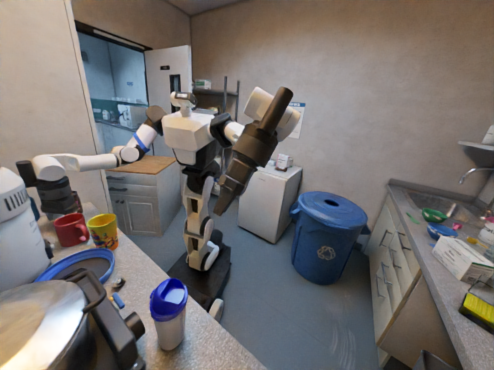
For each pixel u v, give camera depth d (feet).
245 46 7.207
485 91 4.134
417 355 3.030
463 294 1.979
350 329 4.052
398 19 4.641
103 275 1.660
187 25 8.383
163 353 1.260
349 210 4.619
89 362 1.034
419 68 4.638
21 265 1.488
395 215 4.441
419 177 5.151
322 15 5.531
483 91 4.150
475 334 1.591
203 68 8.709
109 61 13.640
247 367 1.235
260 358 3.414
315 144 6.574
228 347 1.329
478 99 4.219
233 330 3.805
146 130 2.924
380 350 3.623
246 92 7.683
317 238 4.586
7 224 1.374
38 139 2.449
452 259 2.283
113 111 14.668
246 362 1.259
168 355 1.253
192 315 1.509
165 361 1.222
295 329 3.941
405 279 3.038
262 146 1.129
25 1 2.087
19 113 2.257
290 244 6.558
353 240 4.430
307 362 3.427
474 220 3.920
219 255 5.054
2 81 2.094
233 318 4.026
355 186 6.154
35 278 1.601
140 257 2.016
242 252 5.947
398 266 3.333
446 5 4.156
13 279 1.451
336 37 5.464
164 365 1.203
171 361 1.225
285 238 6.853
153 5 6.995
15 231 1.428
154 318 1.110
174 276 4.295
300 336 3.824
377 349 3.740
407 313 2.962
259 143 1.122
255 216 6.486
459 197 4.763
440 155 4.801
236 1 6.915
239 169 1.119
